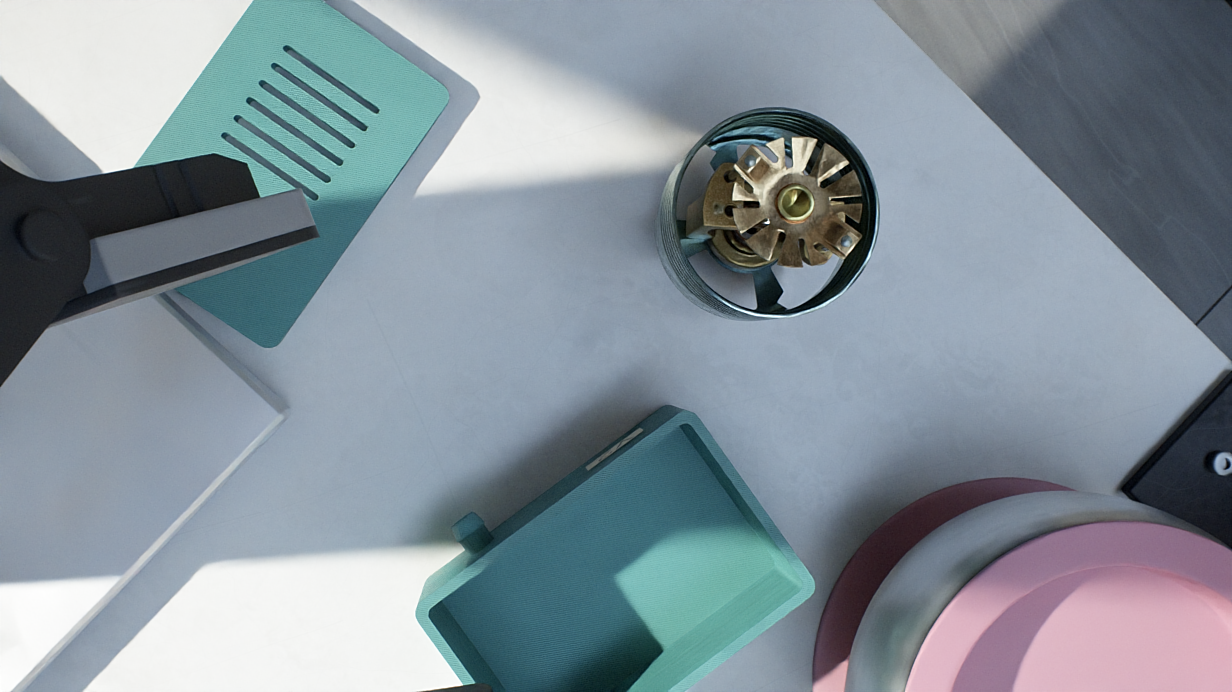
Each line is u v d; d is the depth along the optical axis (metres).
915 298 0.384
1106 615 0.327
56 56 0.364
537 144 0.375
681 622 0.374
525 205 0.374
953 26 1.160
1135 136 1.174
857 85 0.384
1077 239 0.389
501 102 0.374
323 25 0.364
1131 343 0.390
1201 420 0.385
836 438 0.382
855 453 0.382
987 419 0.386
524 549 0.370
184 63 0.367
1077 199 1.168
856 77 0.384
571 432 0.375
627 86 0.378
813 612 0.380
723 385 0.379
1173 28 1.178
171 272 0.132
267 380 0.367
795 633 0.380
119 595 0.363
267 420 0.353
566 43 0.376
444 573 0.353
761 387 0.380
